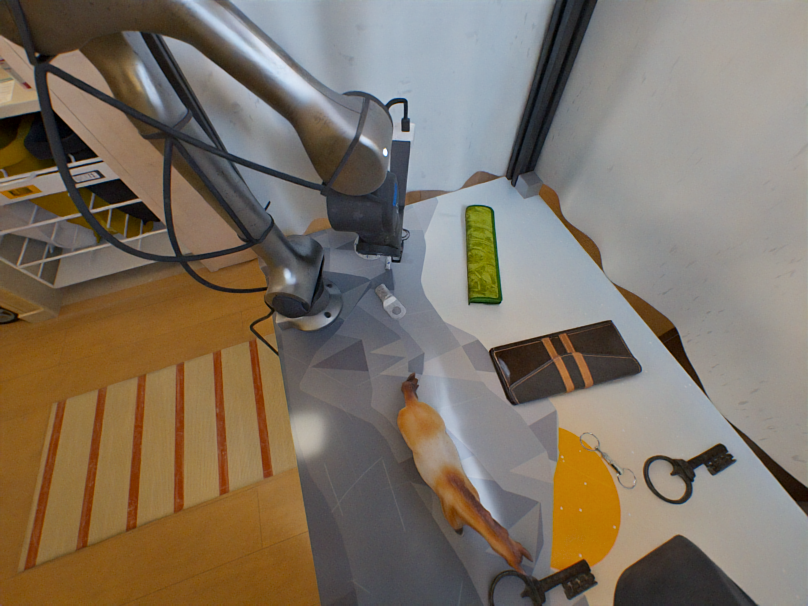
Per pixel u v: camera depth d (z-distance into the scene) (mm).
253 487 1203
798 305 372
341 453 472
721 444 450
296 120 265
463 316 574
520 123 648
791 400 392
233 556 1104
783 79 320
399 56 493
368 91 507
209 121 445
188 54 402
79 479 1239
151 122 257
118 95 270
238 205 365
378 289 584
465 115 590
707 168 400
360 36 445
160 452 1273
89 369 1464
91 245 1703
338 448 476
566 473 448
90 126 1032
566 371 491
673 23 397
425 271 625
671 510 422
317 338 565
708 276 467
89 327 1573
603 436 469
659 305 556
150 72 265
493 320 568
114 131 1063
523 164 677
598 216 610
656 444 461
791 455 423
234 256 1666
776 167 354
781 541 403
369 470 460
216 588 1064
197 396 1377
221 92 440
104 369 1461
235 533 1135
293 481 1207
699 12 373
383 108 297
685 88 415
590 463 452
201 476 1225
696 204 427
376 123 277
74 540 1143
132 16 209
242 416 1328
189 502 1184
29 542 1147
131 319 1585
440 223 685
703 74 394
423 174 698
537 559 403
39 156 1132
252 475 1219
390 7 437
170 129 262
